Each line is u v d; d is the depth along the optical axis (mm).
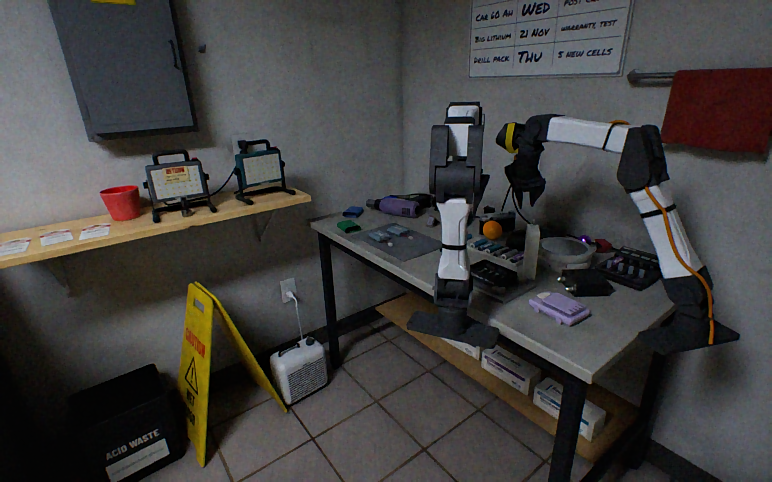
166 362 1630
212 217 1307
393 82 1921
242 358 1699
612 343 850
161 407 1383
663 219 818
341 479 1388
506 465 1415
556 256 1137
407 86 1930
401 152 2068
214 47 1425
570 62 1288
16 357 1324
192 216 1306
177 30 1285
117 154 1339
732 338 839
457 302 875
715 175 1064
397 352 2015
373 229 1526
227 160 1557
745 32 952
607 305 988
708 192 1085
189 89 1350
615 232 1309
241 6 1441
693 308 800
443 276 847
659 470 1380
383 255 1307
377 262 1297
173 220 1273
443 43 1690
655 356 1230
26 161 1207
